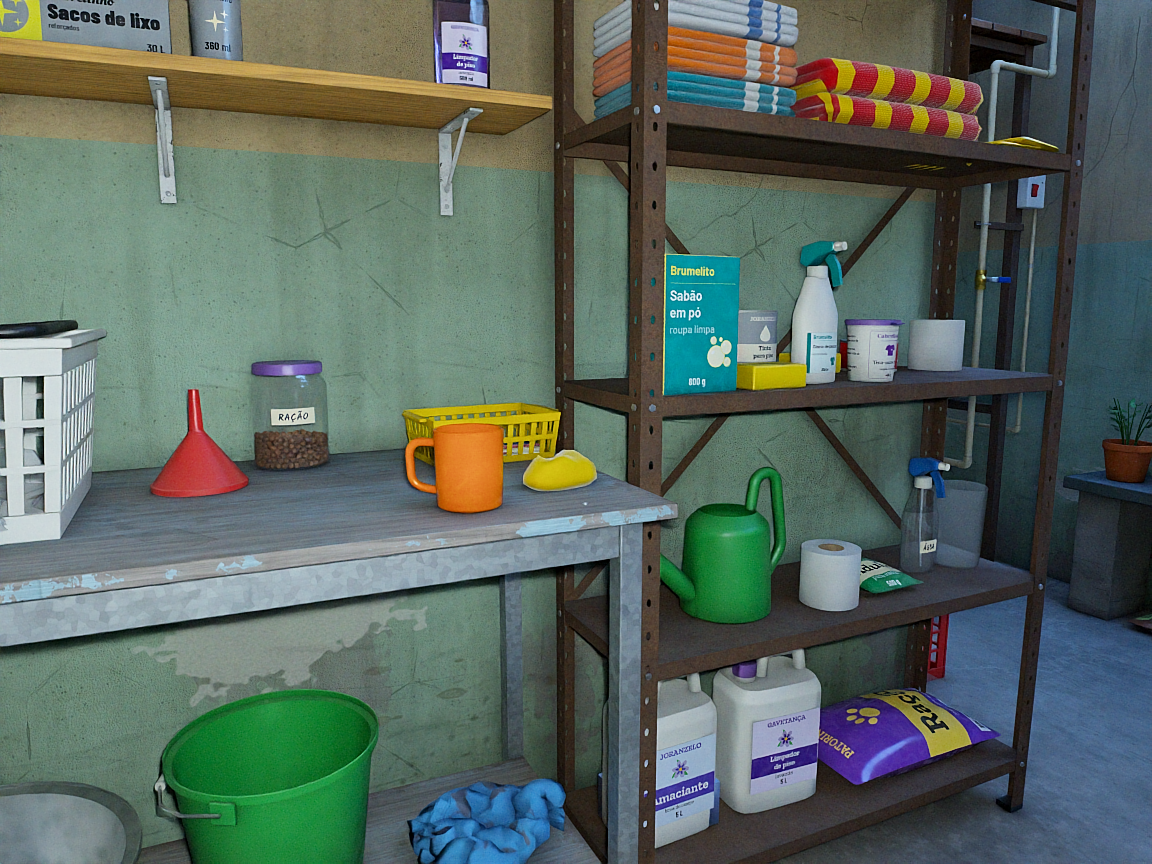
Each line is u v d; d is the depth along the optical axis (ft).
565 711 4.890
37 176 3.443
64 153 3.473
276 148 3.834
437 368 4.324
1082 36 4.597
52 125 3.440
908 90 4.154
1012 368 10.345
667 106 3.532
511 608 4.459
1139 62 8.659
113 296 3.632
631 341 3.722
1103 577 8.644
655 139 3.523
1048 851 4.973
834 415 5.562
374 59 3.965
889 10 5.278
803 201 5.195
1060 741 6.248
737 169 4.860
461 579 2.878
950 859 4.915
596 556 3.102
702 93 3.771
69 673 3.769
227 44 3.162
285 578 2.615
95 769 3.875
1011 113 10.095
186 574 2.381
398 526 2.768
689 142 4.423
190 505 3.051
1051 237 9.738
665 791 4.410
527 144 4.360
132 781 3.955
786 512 5.501
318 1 3.819
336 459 3.965
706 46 3.730
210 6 3.114
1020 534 10.395
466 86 3.531
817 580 4.630
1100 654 7.812
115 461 3.730
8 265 3.444
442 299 4.282
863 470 5.752
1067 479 8.848
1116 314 9.095
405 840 3.871
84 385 3.037
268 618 4.126
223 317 3.841
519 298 4.465
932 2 5.425
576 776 5.076
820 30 5.066
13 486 2.509
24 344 2.403
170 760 3.221
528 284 4.476
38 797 3.484
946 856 4.943
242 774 3.637
